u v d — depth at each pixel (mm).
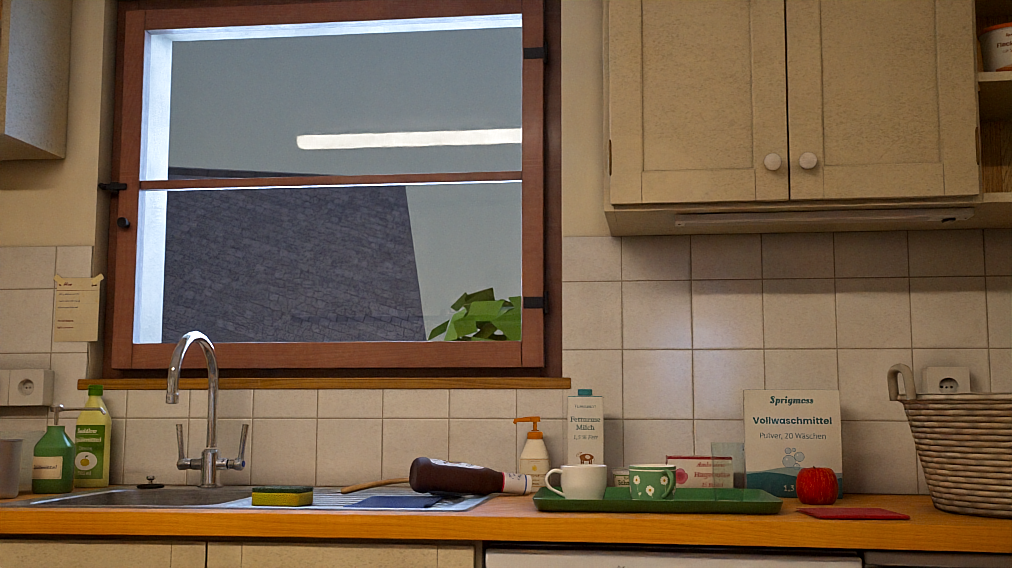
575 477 1883
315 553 1807
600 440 2215
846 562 1699
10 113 2387
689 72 2092
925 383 2243
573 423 2222
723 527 1704
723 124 2071
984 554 1719
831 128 2043
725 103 2075
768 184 2040
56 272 2566
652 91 2097
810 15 2065
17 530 1861
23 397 2494
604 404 2357
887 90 2037
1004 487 1763
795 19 2068
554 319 2461
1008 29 2087
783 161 2041
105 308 2615
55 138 2559
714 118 2075
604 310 2380
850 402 2288
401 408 2417
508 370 2462
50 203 2596
